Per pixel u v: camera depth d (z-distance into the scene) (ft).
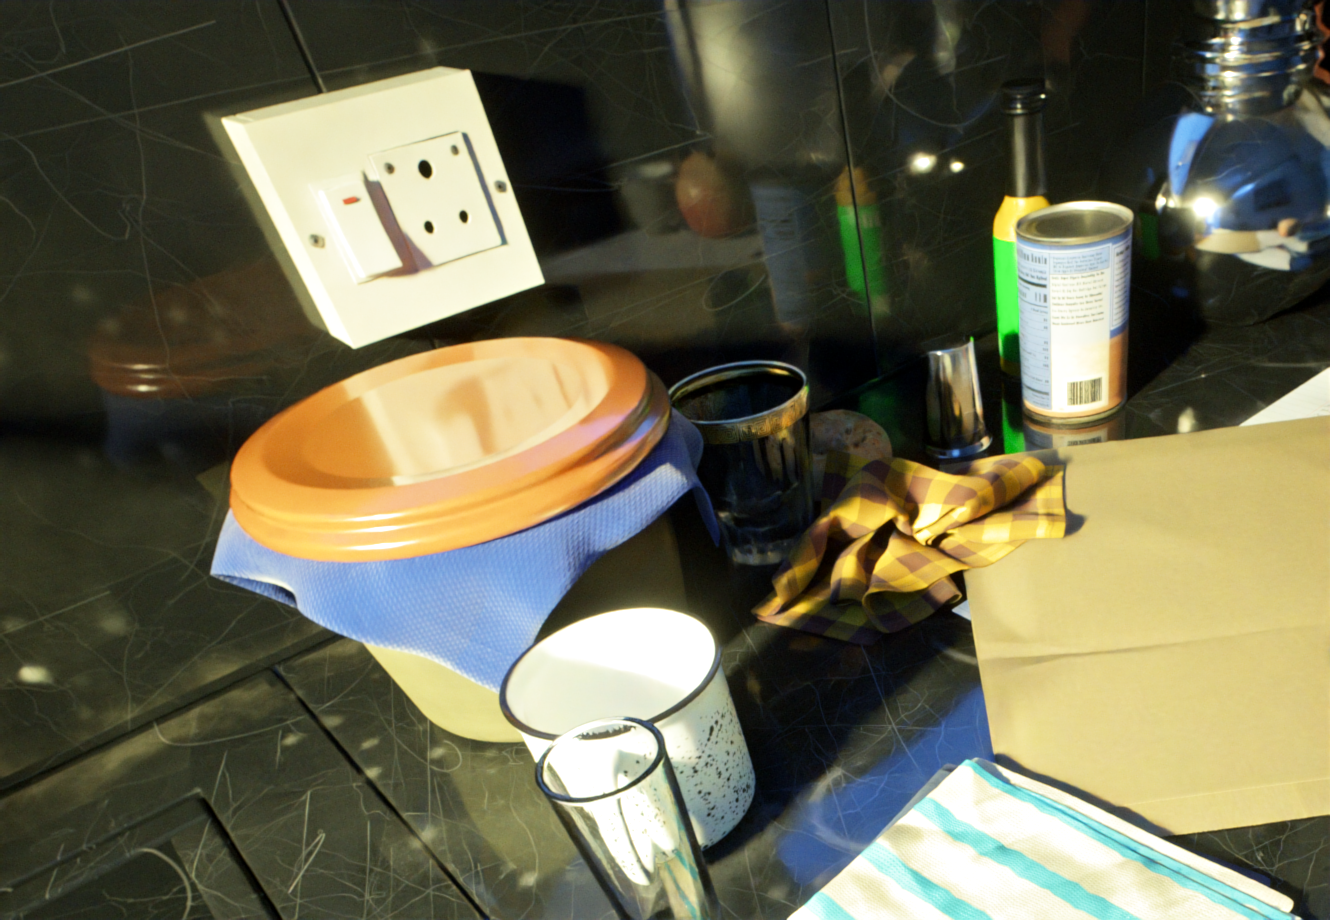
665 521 1.633
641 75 1.840
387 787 1.622
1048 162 2.569
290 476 1.362
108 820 1.630
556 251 1.885
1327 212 2.228
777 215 2.146
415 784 1.620
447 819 1.555
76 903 1.558
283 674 1.883
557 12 1.707
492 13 1.647
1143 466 2.093
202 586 1.758
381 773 1.648
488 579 1.348
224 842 1.577
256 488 1.355
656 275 2.033
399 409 1.514
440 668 1.503
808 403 1.834
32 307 1.449
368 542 1.292
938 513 1.870
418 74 1.602
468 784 1.608
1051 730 1.545
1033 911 1.284
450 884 1.457
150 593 1.711
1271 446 2.096
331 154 1.516
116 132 1.422
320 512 1.294
